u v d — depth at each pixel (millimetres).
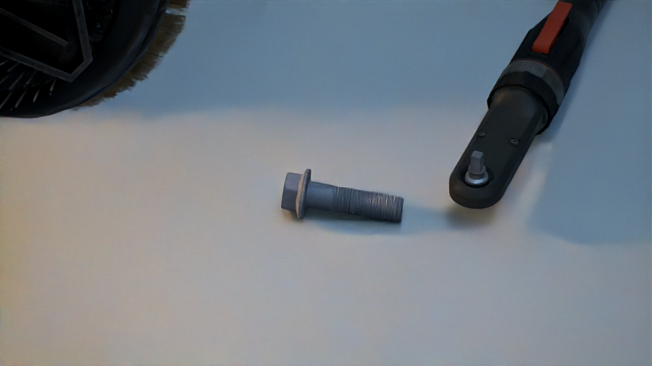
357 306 766
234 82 904
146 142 867
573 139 853
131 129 876
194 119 881
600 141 851
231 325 760
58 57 502
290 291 776
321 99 889
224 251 799
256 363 741
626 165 836
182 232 811
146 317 767
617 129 858
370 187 831
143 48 536
